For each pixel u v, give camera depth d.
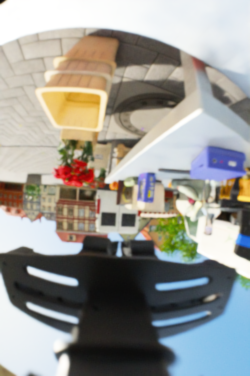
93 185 1.581
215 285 0.057
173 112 0.172
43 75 0.392
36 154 2.037
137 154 0.334
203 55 0.118
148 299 0.052
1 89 0.330
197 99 0.120
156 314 0.052
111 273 0.051
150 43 0.293
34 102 0.608
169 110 0.813
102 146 1.540
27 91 0.469
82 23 0.061
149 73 0.483
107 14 0.053
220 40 0.075
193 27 0.067
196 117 0.133
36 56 0.244
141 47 0.320
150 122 1.023
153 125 1.071
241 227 0.265
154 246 0.096
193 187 0.615
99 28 0.200
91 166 1.546
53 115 0.356
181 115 0.153
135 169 0.535
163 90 0.610
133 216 5.812
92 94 0.451
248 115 0.607
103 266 0.051
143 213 10.625
